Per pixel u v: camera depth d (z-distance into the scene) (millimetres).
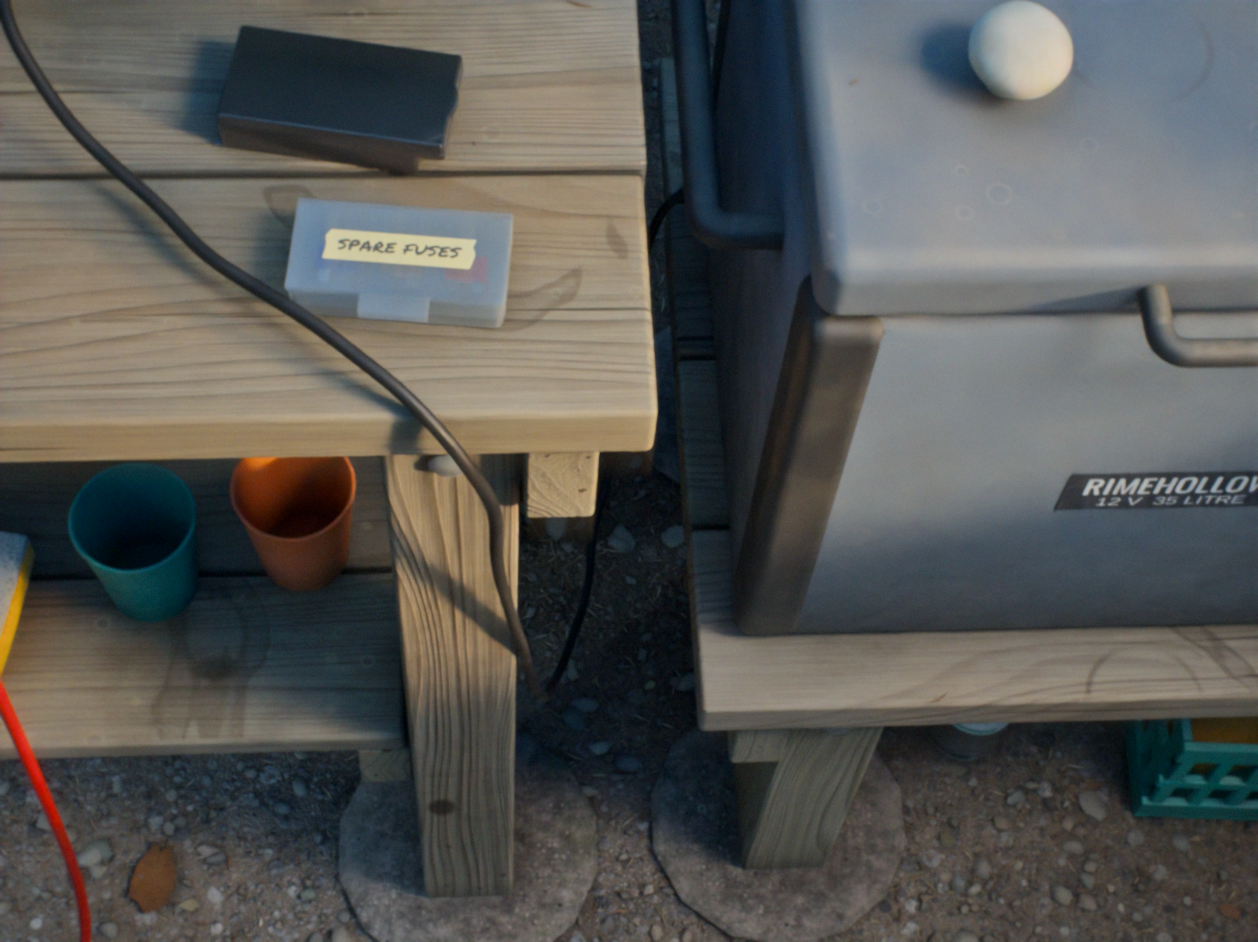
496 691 1307
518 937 1663
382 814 1704
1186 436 1142
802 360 1059
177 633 1417
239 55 1024
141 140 1028
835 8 1057
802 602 1305
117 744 1380
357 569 1451
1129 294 1014
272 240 1005
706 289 1483
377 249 976
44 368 966
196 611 1425
